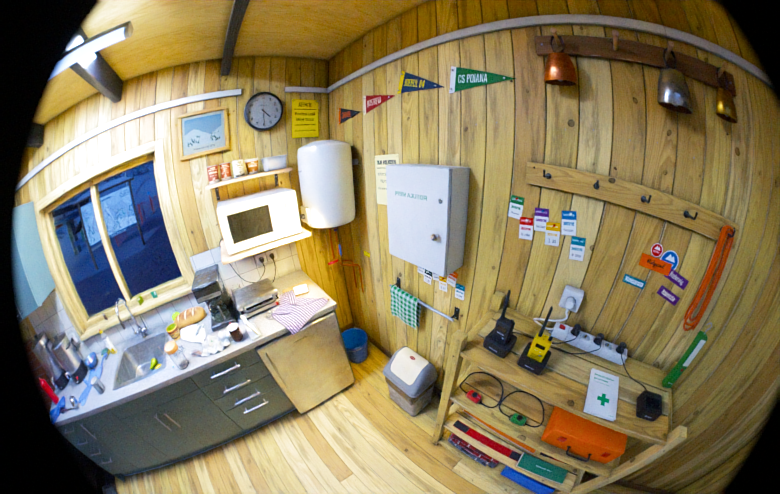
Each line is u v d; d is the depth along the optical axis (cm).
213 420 81.0
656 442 20.9
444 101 84.6
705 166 23.4
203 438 73.0
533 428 65.5
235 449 90.2
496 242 90.3
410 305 133.5
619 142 45.1
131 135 50.6
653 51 20.9
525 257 82.7
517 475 75.1
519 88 61.6
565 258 70.7
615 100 40.4
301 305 125.4
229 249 96.0
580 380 52.8
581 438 46.6
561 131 57.9
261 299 117.3
